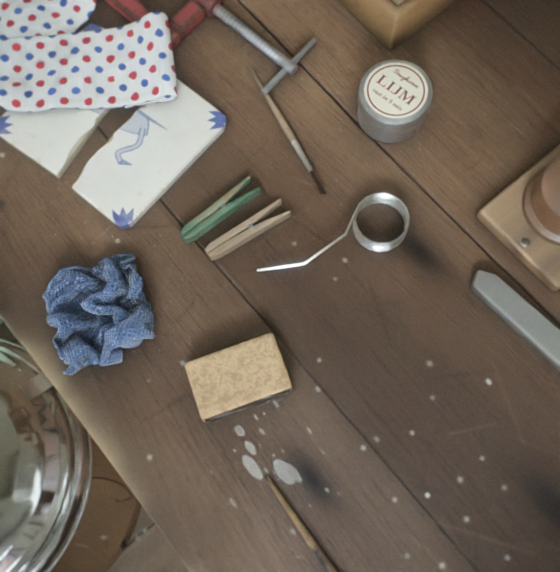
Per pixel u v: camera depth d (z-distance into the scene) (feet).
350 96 2.181
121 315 1.903
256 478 1.855
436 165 2.105
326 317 1.977
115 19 2.282
